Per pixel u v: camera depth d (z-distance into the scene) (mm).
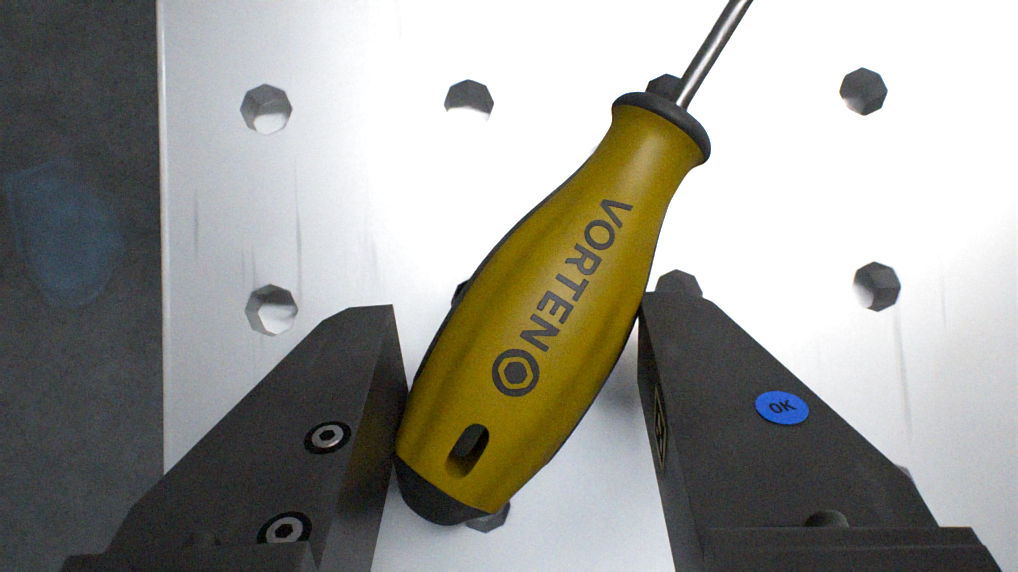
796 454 122
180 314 185
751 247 192
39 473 994
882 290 201
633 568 186
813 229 192
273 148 188
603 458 187
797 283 191
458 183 190
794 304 191
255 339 185
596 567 185
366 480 139
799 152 193
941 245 193
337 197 188
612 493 187
